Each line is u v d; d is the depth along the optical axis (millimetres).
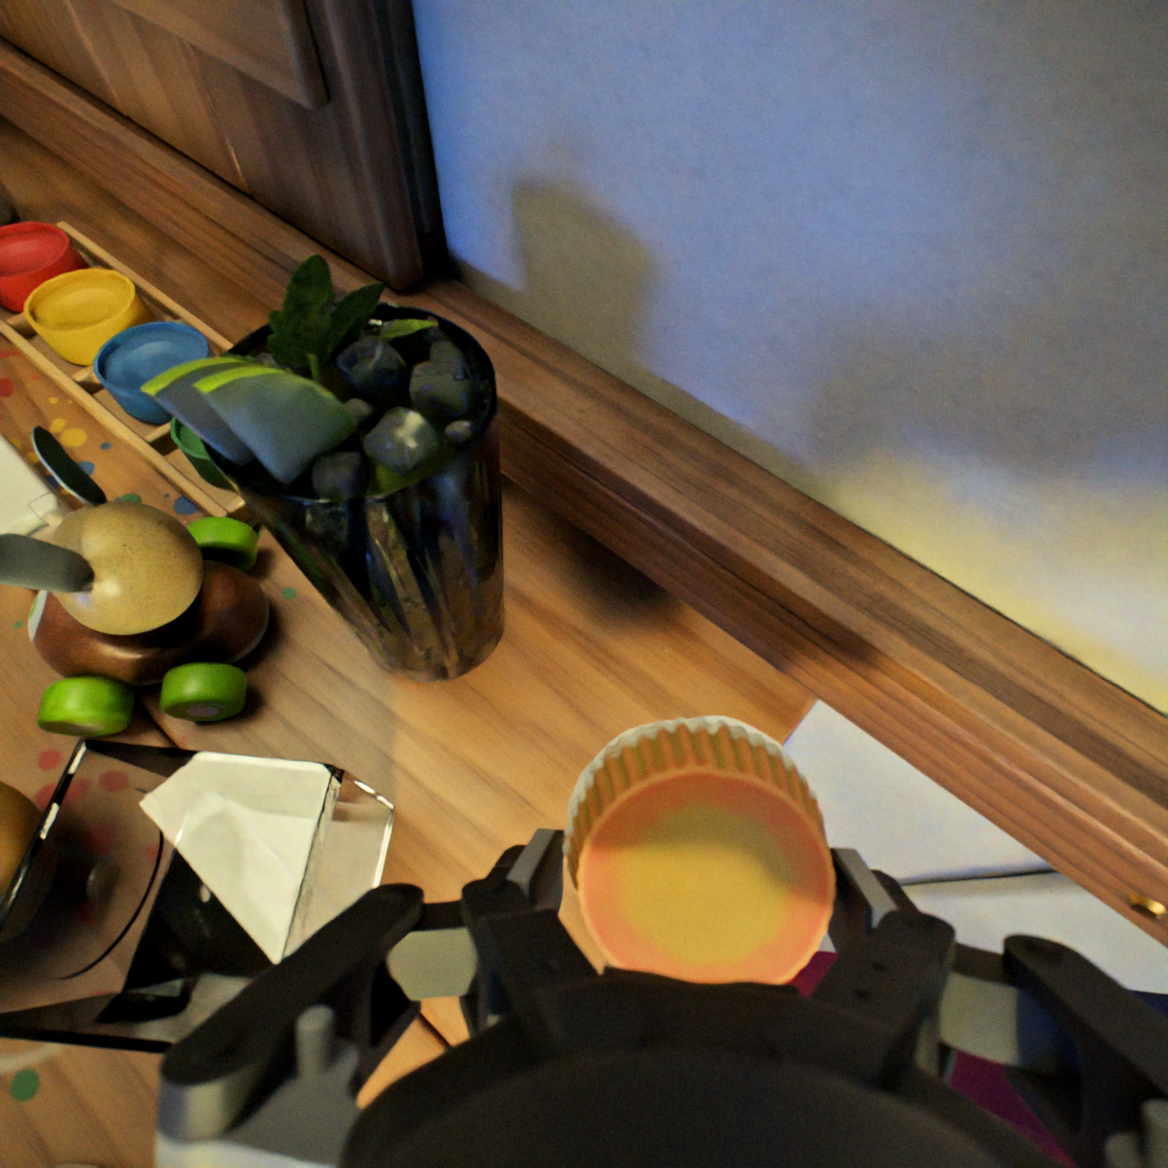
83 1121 210
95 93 337
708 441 246
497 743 276
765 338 205
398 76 228
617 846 145
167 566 230
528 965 98
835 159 155
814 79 147
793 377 208
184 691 250
